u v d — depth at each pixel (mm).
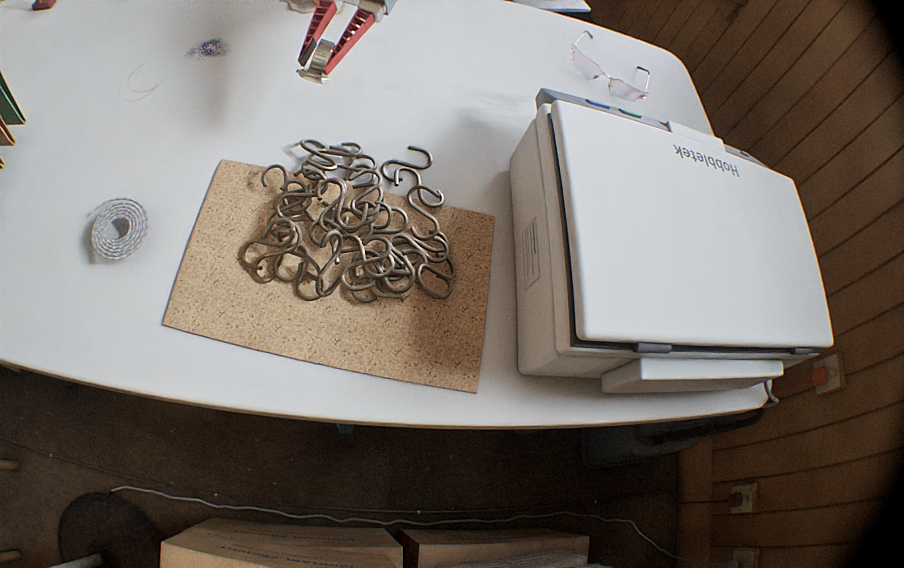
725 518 981
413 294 523
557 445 1222
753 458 946
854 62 649
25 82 554
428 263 541
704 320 403
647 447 1040
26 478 909
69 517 881
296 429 1134
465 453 1178
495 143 631
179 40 624
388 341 499
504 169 616
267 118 587
